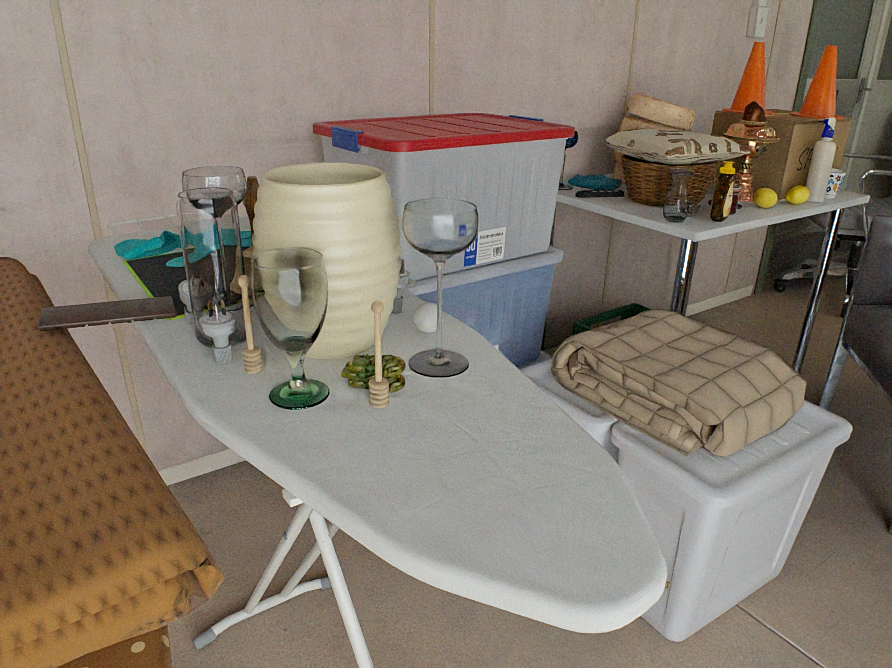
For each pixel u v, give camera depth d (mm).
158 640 424
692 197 1924
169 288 931
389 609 1467
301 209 645
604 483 540
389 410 641
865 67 3466
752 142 1945
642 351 1418
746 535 1336
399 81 1821
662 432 1302
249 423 614
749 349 1432
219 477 1897
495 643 1386
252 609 1373
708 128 2684
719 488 1184
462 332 814
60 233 1472
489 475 548
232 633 1394
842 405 2337
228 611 1449
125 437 579
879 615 1453
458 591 450
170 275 982
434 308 793
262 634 1394
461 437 599
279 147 1695
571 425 621
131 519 472
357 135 1439
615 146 1973
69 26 1338
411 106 1871
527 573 446
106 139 1458
